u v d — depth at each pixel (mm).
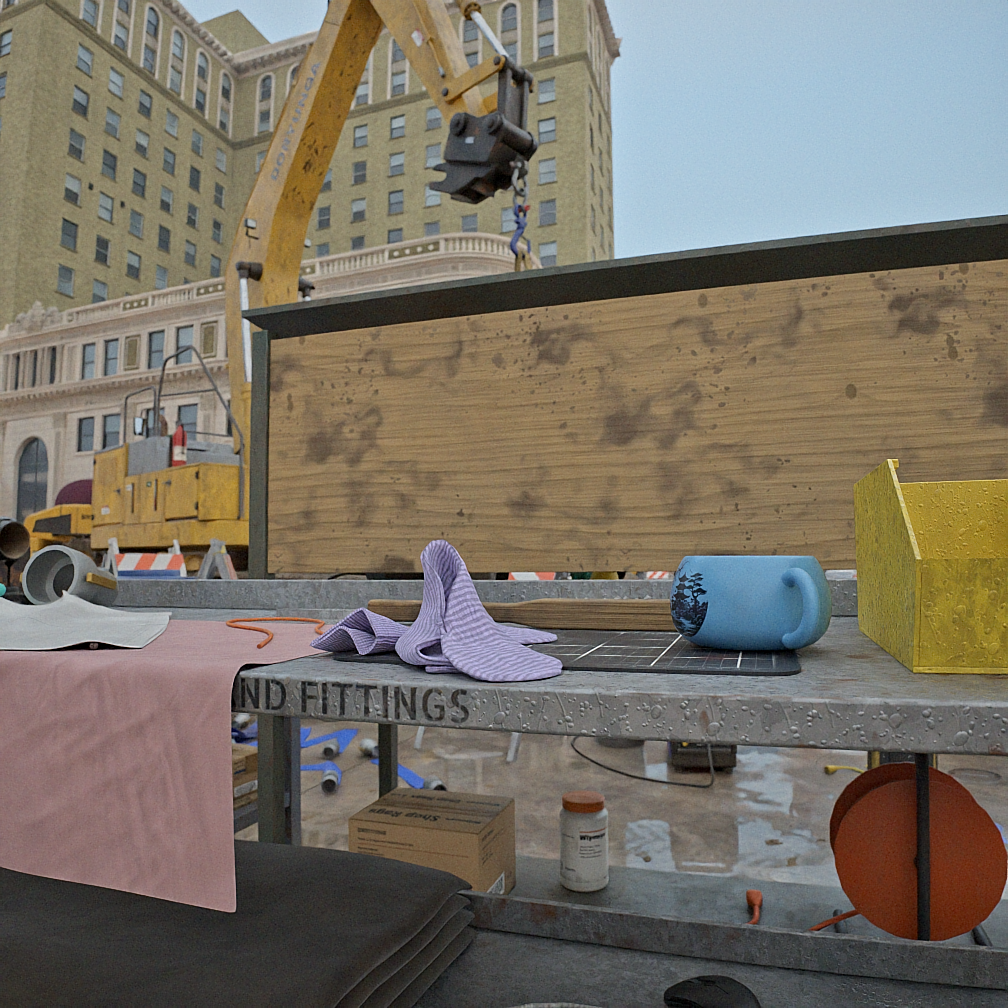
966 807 1328
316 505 1506
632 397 1321
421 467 1439
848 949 773
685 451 1286
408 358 1462
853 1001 723
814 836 2539
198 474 6789
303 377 1534
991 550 624
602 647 545
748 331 1265
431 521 1426
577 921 865
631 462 1314
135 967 621
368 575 1625
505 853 1677
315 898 763
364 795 3082
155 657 515
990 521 625
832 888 1666
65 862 482
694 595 507
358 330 1501
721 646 502
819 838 2519
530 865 1845
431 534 1424
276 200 8454
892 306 1196
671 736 374
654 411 1307
